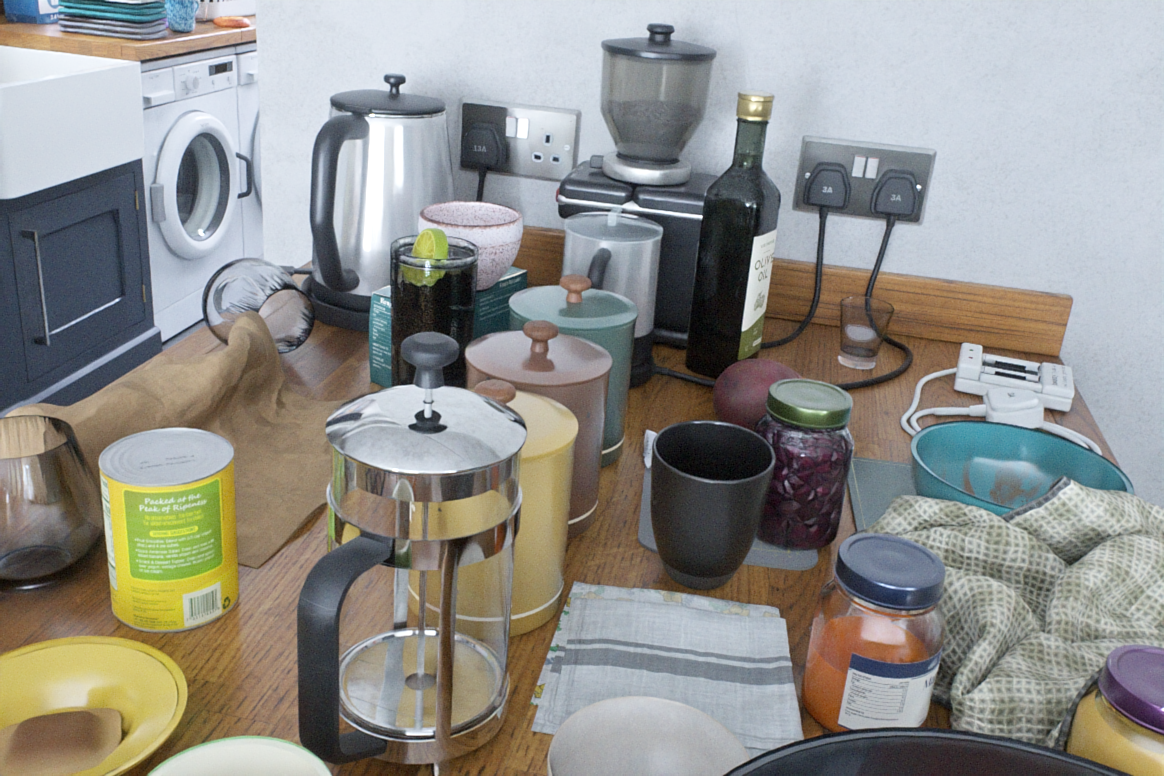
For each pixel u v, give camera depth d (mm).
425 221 1017
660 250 1075
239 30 3565
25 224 2746
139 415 810
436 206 1066
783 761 488
